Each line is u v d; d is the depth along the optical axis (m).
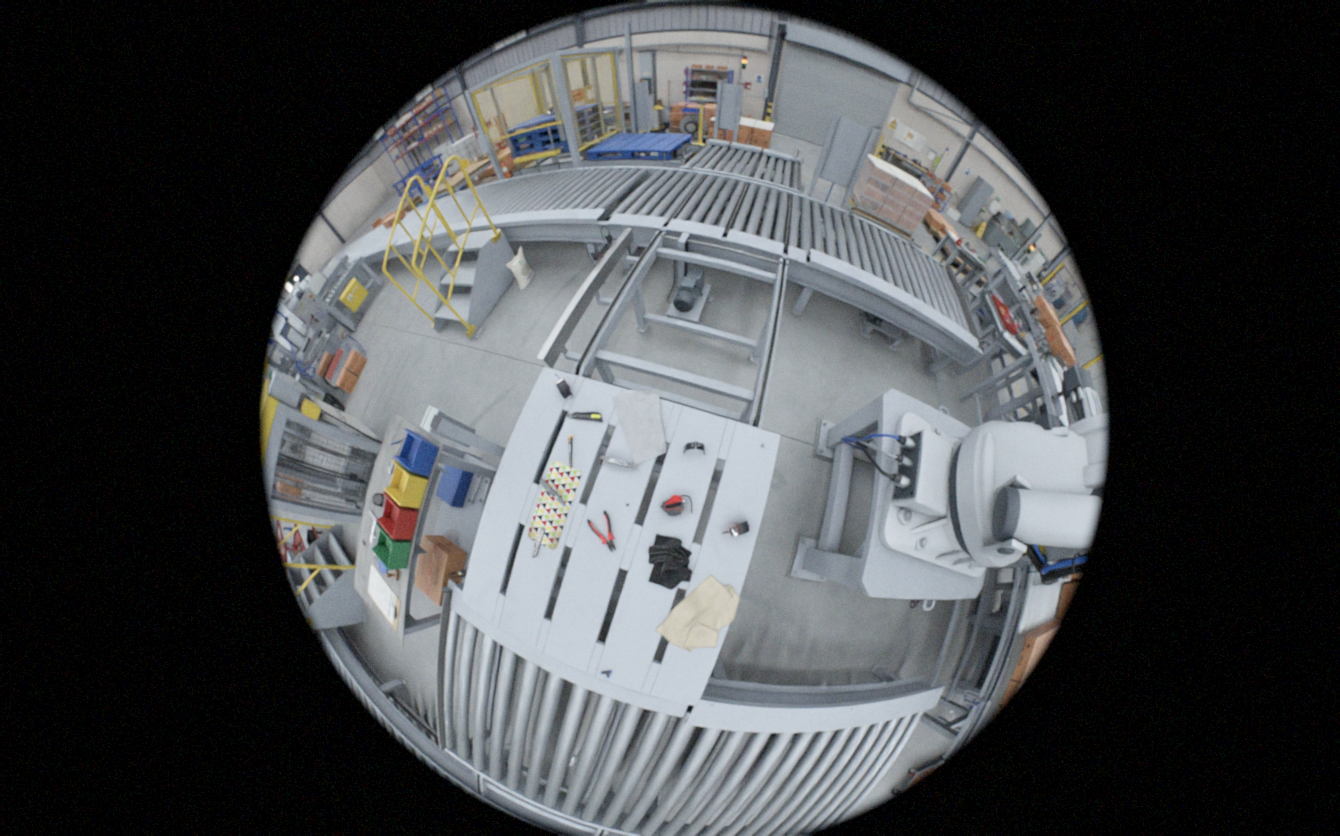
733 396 1.402
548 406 1.112
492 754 0.579
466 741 0.591
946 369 2.176
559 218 1.812
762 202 2.017
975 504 0.627
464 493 1.468
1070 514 0.222
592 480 1.781
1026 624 0.444
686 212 1.892
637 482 1.019
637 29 2.060
